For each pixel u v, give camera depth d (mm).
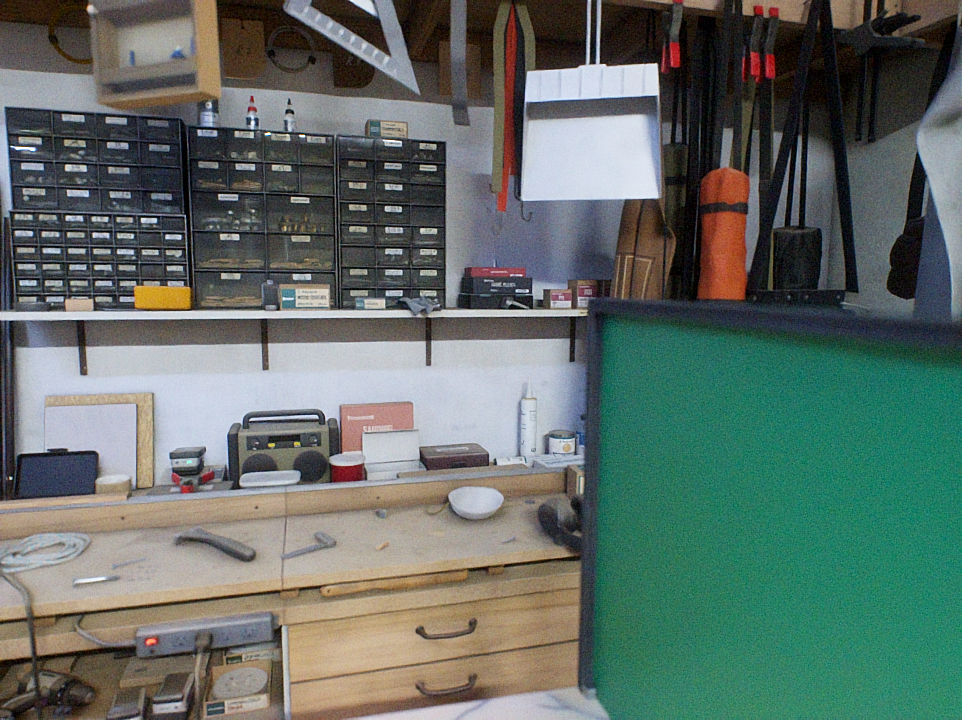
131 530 1511
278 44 1822
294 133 1749
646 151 1456
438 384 2090
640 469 882
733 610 681
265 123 1861
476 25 1903
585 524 1027
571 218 2147
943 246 1555
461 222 2049
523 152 1470
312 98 1888
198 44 1138
